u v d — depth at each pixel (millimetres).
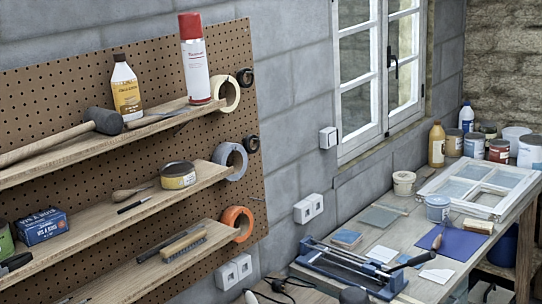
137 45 1465
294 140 2125
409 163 2908
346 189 2478
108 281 1474
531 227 2767
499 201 2556
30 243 1269
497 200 2566
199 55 1460
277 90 1996
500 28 3024
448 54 3031
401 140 2787
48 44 1331
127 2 1470
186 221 1710
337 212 2460
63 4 1341
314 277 2122
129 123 1332
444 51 2986
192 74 1473
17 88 1250
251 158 1888
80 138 1325
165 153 1599
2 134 1244
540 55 2936
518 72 3040
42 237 1286
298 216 2186
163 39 1525
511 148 2988
